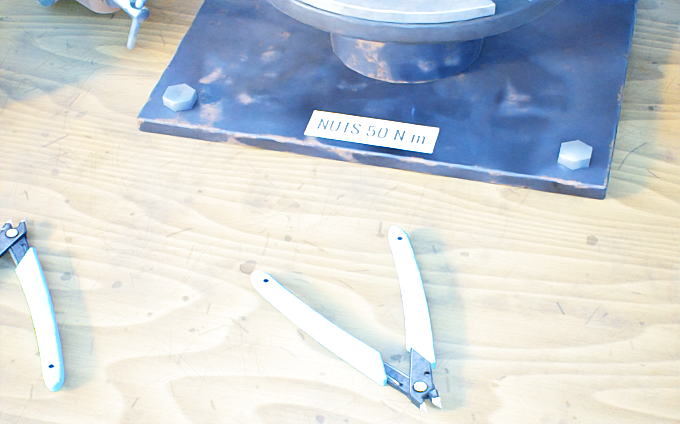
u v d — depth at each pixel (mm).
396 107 739
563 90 750
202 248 676
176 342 632
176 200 702
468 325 639
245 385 613
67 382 614
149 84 771
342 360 624
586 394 609
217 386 613
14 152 729
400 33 659
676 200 702
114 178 714
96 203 700
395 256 663
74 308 647
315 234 684
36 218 692
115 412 602
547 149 714
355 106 739
